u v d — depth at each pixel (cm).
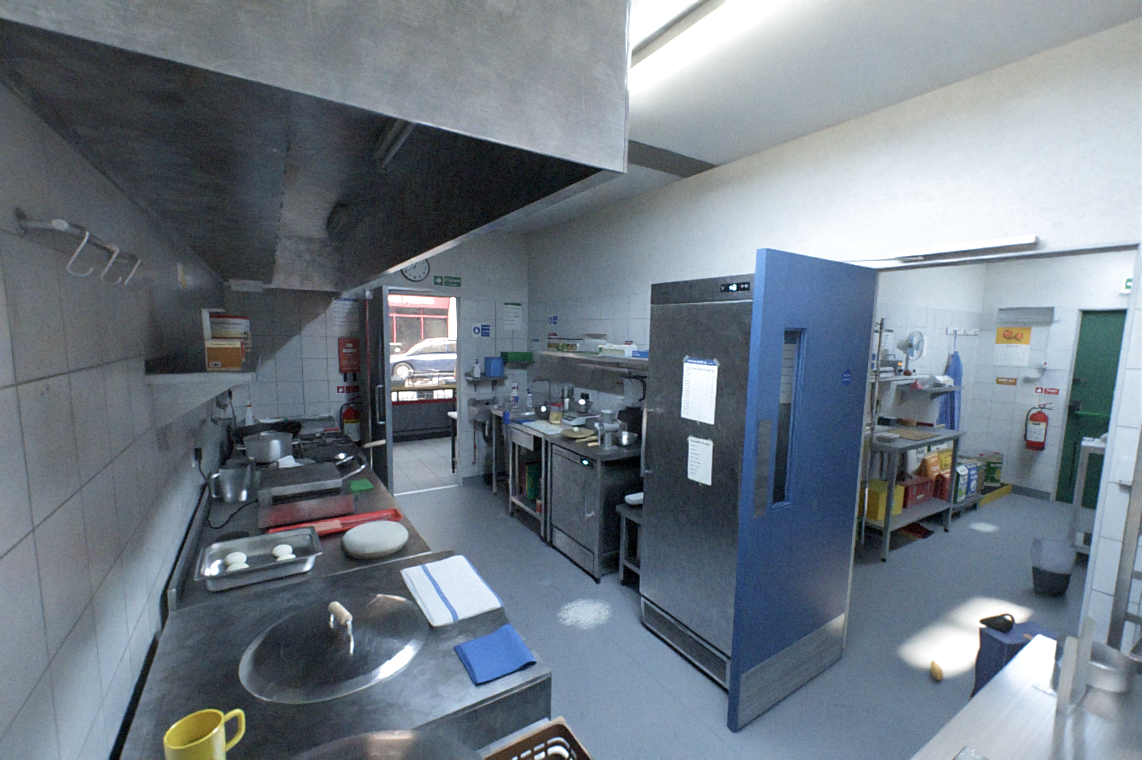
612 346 381.1
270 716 95.1
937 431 415.2
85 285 90.5
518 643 115.9
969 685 237.4
